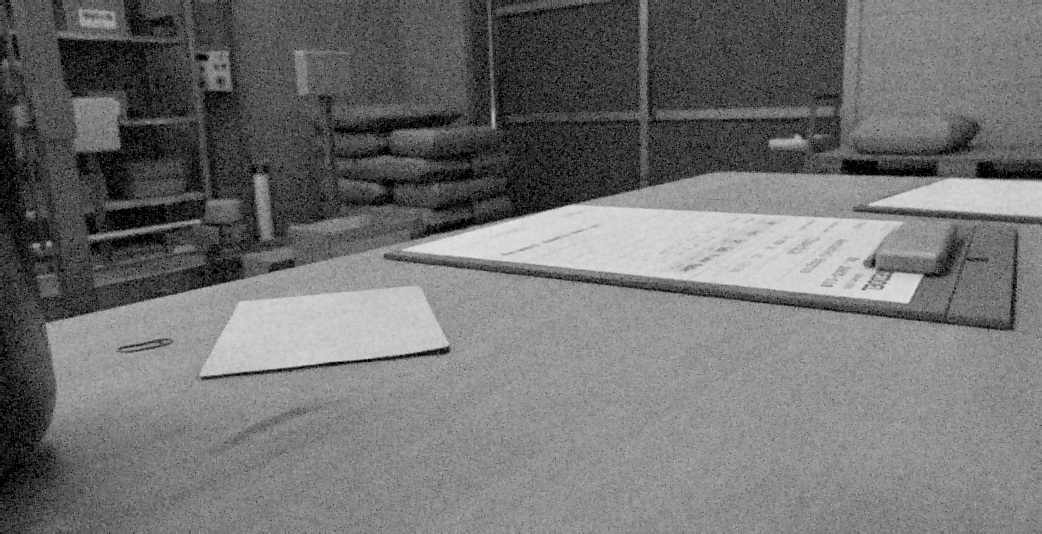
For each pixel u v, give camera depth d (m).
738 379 0.233
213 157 4.648
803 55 4.473
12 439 0.170
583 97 5.582
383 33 6.055
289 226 3.569
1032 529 0.147
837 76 4.374
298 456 0.192
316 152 5.207
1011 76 3.627
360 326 0.303
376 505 0.167
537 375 0.244
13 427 0.170
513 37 5.887
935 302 0.295
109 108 2.836
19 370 0.173
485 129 4.915
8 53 2.100
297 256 2.185
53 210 2.212
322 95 3.084
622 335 0.282
